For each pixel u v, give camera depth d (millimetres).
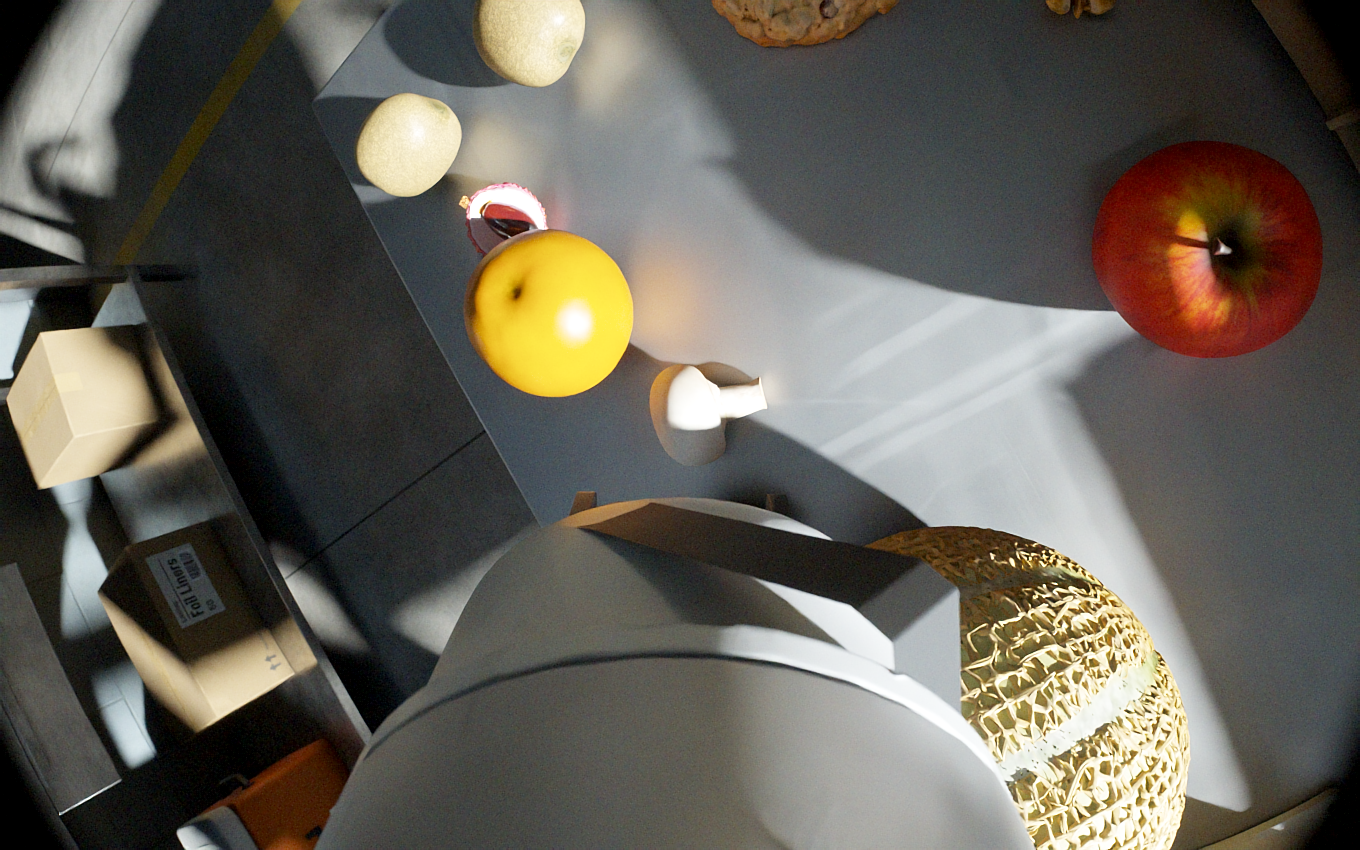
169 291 1810
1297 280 158
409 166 289
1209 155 164
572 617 79
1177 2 198
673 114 275
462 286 334
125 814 1480
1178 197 166
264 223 1591
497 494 1457
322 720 1568
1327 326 199
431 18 311
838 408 272
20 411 1500
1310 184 193
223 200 1642
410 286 347
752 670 53
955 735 58
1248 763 233
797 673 54
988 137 232
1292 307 161
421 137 283
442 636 1614
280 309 1622
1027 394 244
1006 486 253
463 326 338
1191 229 164
